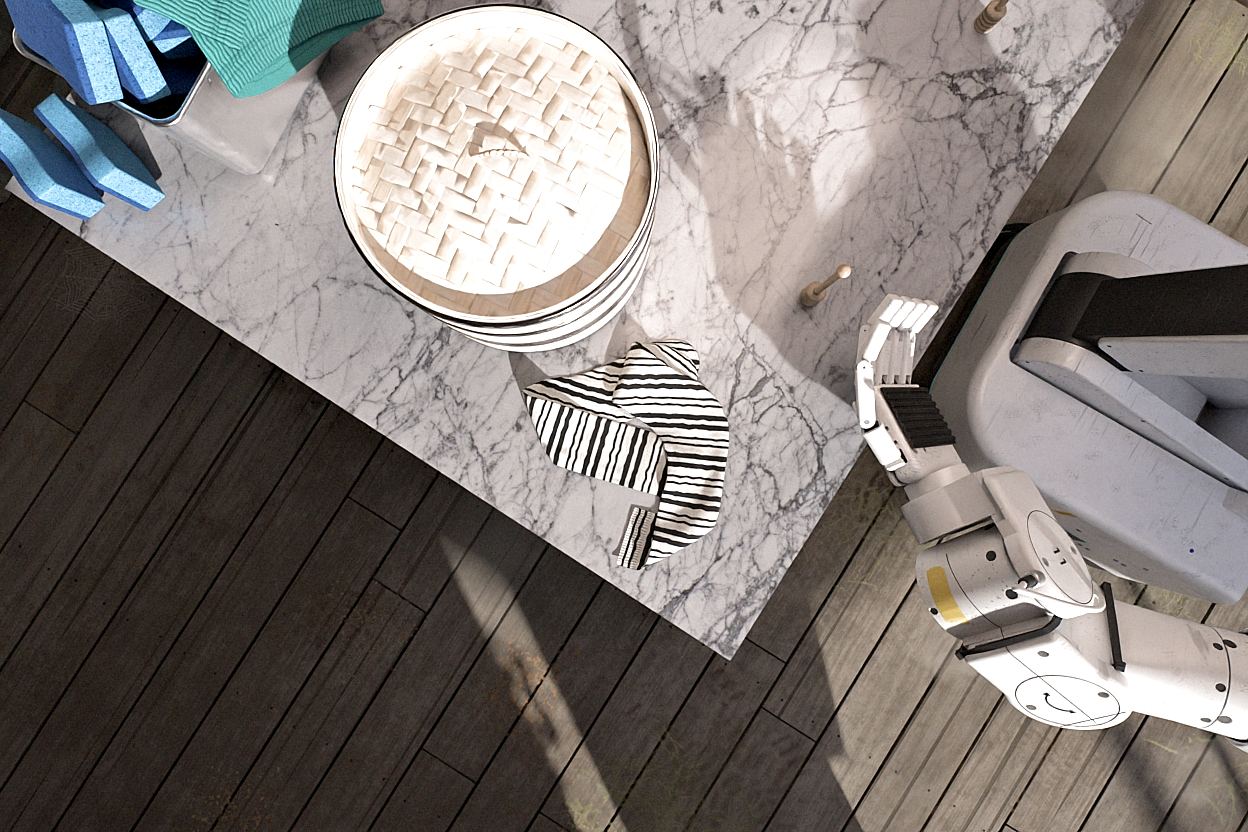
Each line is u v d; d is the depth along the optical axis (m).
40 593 1.381
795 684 1.374
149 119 0.532
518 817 1.365
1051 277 1.123
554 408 0.644
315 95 0.672
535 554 1.384
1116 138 1.415
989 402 1.015
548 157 0.496
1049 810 1.366
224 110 0.576
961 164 0.669
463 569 1.383
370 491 1.389
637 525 0.654
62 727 1.372
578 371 0.662
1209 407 1.165
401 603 1.380
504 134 0.495
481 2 0.675
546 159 0.496
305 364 0.662
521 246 0.498
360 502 1.388
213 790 1.367
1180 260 1.023
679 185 0.668
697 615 0.653
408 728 1.372
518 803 1.366
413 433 0.659
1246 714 0.455
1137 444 1.013
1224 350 0.776
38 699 1.374
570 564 1.383
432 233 0.499
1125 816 1.365
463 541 1.385
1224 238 1.025
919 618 1.379
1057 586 0.449
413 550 1.384
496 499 0.657
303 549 1.384
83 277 1.405
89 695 1.374
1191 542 1.008
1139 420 0.977
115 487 1.389
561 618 1.379
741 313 0.664
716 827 1.364
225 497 1.389
